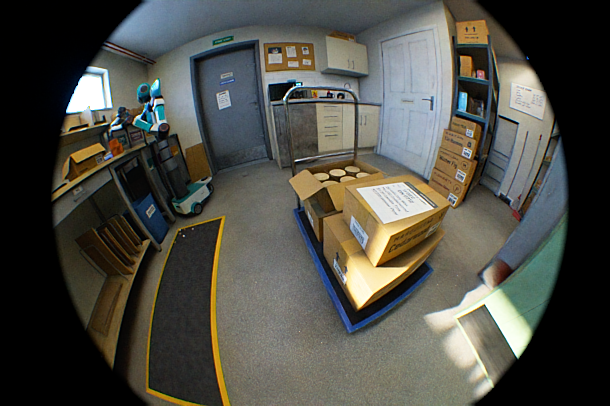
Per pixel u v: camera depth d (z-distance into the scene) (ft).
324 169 2.364
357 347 1.207
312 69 5.530
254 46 4.118
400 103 4.812
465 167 2.475
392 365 0.840
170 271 2.068
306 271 2.349
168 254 2.461
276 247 2.827
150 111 1.677
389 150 6.630
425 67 2.723
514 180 2.065
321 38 4.481
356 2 1.711
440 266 1.908
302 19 3.210
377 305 1.290
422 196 1.106
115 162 1.084
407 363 0.782
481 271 1.259
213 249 2.745
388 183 1.340
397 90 4.626
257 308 1.776
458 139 2.457
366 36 4.040
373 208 1.031
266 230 3.249
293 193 4.528
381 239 0.903
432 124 3.774
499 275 0.796
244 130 6.745
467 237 2.206
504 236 1.596
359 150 7.400
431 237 1.166
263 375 0.879
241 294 1.958
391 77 4.514
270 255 2.664
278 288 2.090
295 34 4.054
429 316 1.253
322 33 4.274
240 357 1.058
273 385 0.764
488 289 0.969
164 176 3.823
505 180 2.687
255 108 6.296
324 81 6.129
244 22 2.624
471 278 1.387
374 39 3.803
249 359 1.060
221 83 4.812
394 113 5.438
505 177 2.658
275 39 3.997
